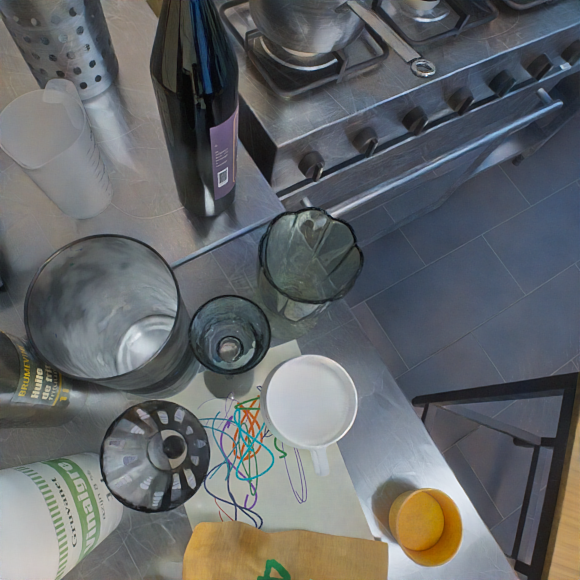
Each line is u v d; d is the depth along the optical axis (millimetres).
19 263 460
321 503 411
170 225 485
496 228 1556
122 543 389
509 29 651
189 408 428
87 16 436
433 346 1407
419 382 1369
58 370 236
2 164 494
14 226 472
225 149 381
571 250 1554
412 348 1400
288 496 411
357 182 787
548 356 1425
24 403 298
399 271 1477
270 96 574
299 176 666
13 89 526
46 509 247
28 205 481
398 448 431
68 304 304
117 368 432
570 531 595
